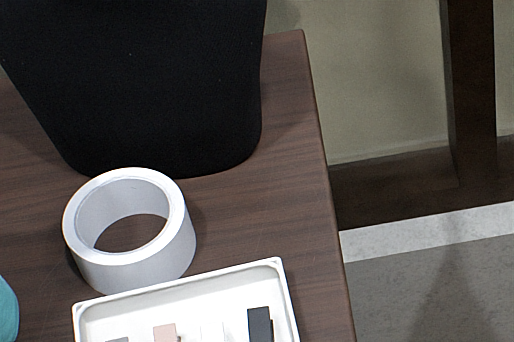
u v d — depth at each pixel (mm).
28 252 1162
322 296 1119
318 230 1160
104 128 1131
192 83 1104
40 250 1162
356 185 1735
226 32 1083
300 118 1236
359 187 1733
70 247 1102
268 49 1289
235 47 1095
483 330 1913
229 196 1187
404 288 1795
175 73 1095
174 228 1108
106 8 1058
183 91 1108
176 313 1111
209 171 1195
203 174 1199
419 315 1853
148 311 1114
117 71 1092
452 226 1751
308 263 1140
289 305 1080
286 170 1200
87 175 1204
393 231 1751
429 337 1903
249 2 1077
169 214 1116
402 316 1848
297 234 1158
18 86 1121
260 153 1214
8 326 1093
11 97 1270
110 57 1085
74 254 1105
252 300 1115
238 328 1099
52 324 1117
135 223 1174
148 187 1146
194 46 1084
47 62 1090
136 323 1107
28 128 1246
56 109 1122
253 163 1207
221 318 1106
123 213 1175
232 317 1106
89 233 1150
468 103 1602
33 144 1234
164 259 1107
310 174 1196
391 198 1720
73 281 1141
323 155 1210
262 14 1092
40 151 1228
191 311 1111
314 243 1152
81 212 1129
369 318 1837
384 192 1726
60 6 1057
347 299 1117
